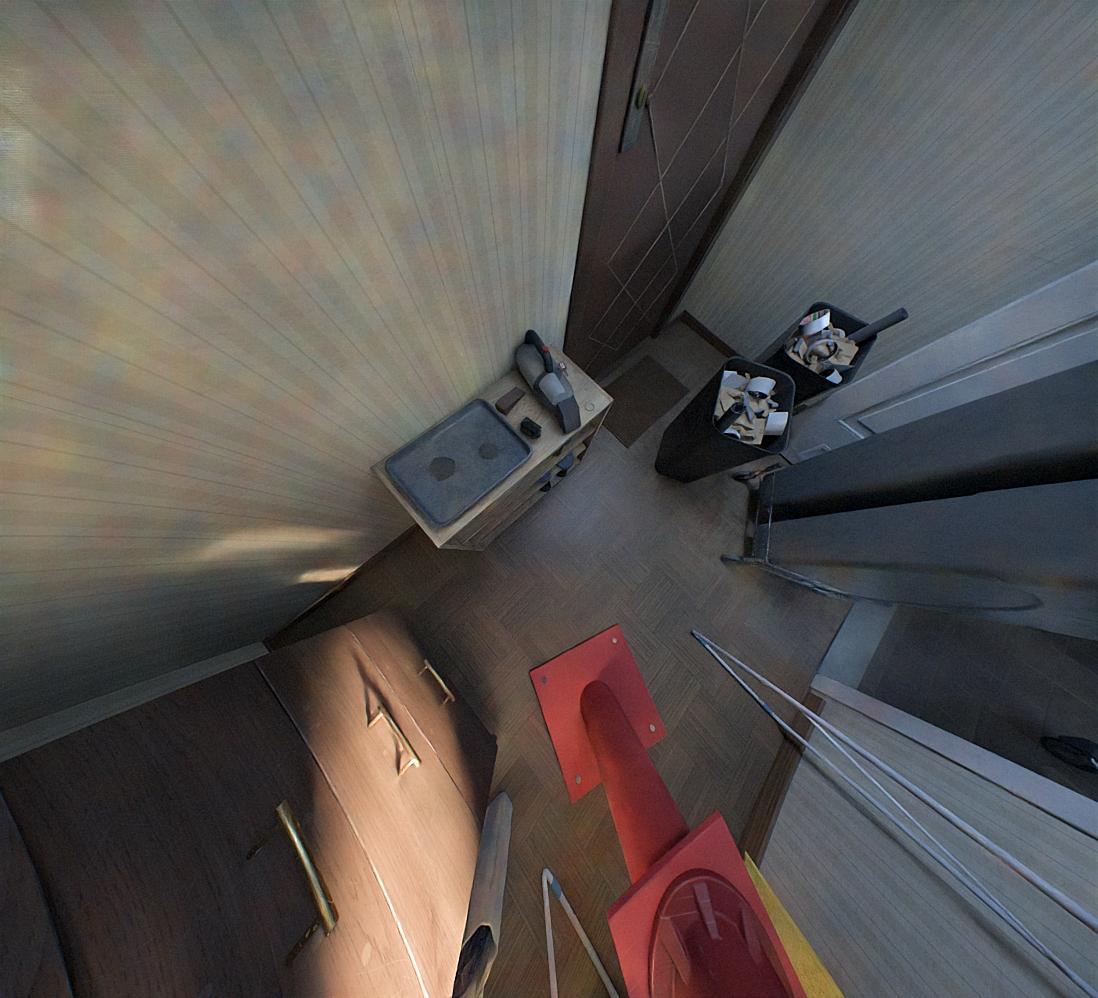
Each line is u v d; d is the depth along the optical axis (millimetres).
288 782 447
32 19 209
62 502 362
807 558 933
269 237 301
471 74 327
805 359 1063
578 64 395
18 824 318
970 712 1176
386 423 591
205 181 263
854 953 749
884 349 1193
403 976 430
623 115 474
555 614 1109
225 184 269
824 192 1060
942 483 737
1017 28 804
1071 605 592
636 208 708
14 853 303
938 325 1078
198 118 246
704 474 1170
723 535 1291
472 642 1048
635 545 1231
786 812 946
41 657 506
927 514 703
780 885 868
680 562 1230
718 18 541
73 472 347
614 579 1176
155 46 227
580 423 729
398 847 504
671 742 1022
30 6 208
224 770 411
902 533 728
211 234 280
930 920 719
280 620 926
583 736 987
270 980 354
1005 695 1211
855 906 778
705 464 1087
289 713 505
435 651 1028
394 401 562
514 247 502
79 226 249
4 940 285
